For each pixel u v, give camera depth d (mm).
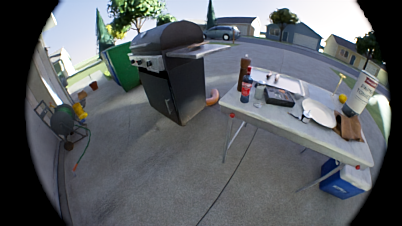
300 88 553
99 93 2231
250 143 1071
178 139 1137
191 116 1243
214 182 786
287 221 456
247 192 698
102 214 454
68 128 837
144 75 1049
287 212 510
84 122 1350
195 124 1301
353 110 289
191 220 556
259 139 1085
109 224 410
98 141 1065
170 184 771
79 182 598
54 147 718
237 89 536
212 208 626
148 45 728
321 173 646
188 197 694
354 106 282
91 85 2299
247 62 432
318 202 478
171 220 547
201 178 817
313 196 534
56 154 699
